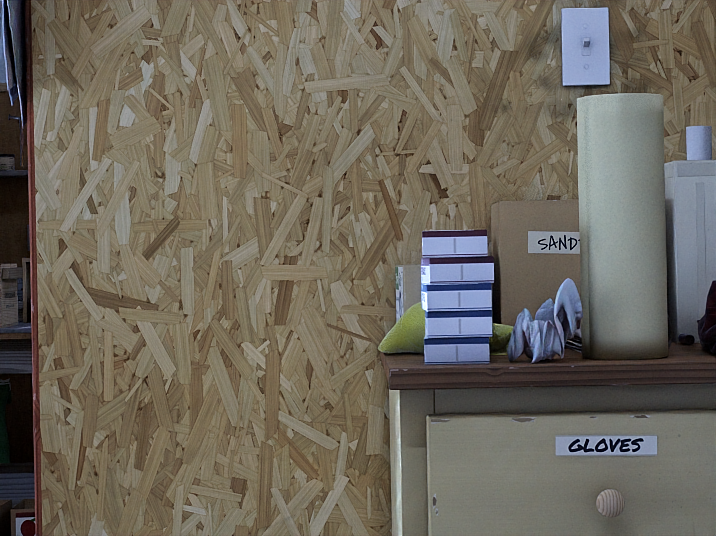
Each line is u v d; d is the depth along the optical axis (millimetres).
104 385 2578
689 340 2316
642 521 1978
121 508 2578
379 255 2580
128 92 2578
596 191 2040
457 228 2580
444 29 2580
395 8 2579
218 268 2579
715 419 1978
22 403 7519
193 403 2579
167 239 2578
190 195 2578
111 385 2578
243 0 2578
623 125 2027
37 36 2577
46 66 2577
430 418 1977
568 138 2581
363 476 2580
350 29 2579
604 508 1948
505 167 2580
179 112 2578
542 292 2395
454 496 1977
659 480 1978
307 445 2579
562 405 1998
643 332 2031
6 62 2520
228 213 2579
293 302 2579
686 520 1978
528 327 2000
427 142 2580
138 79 2578
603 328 2037
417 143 2580
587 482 1978
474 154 2580
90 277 2578
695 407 1999
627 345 2028
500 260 2397
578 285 2395
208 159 2578
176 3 2578
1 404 7217
